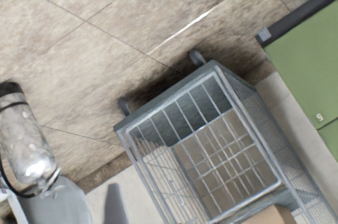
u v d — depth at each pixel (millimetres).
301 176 4139
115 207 186
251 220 3516
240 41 3926
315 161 4121
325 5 3816
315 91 3720
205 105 4039
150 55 3554
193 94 3798
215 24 3586
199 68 3616
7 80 3111
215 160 4374
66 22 2915
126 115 3811
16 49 2920
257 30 3900
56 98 3491
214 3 3377
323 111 3684
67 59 3194
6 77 3084
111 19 3062
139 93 3913
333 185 4055
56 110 3612
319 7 3828
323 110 3685
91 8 2909
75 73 3350
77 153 4279
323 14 3773
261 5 3640
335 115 3655
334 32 3731
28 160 2955
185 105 3890
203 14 3425
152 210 4490
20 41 2880
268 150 3394
